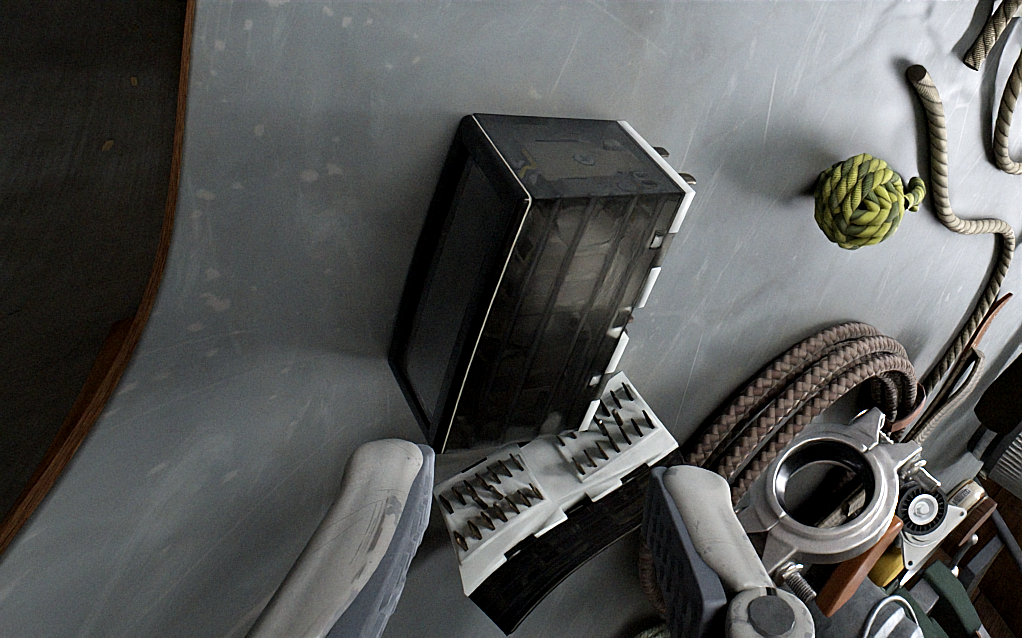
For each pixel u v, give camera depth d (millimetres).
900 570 858
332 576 80
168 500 179
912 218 409
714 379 339
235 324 168
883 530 382
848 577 617
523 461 252
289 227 170
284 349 180
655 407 316
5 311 947
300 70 158
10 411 1012
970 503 906
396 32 171
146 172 945
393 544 84
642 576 352
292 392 187
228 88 147
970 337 559
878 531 365
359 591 79
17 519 175
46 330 979
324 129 168
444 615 281
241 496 192
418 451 102
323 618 77
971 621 1022
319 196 173
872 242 304
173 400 167
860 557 609
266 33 149
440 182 193
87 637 186
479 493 240
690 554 93
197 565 194
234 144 152
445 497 238
